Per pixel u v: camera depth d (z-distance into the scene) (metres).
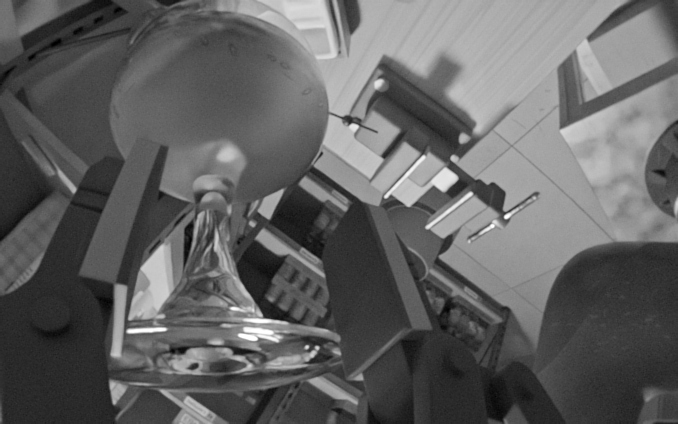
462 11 0.308
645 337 0.207
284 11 0.375
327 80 0.444
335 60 0.418
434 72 0.367
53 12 0.519
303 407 1.759
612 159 0.472
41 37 0.497
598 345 0.230
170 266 0.571
